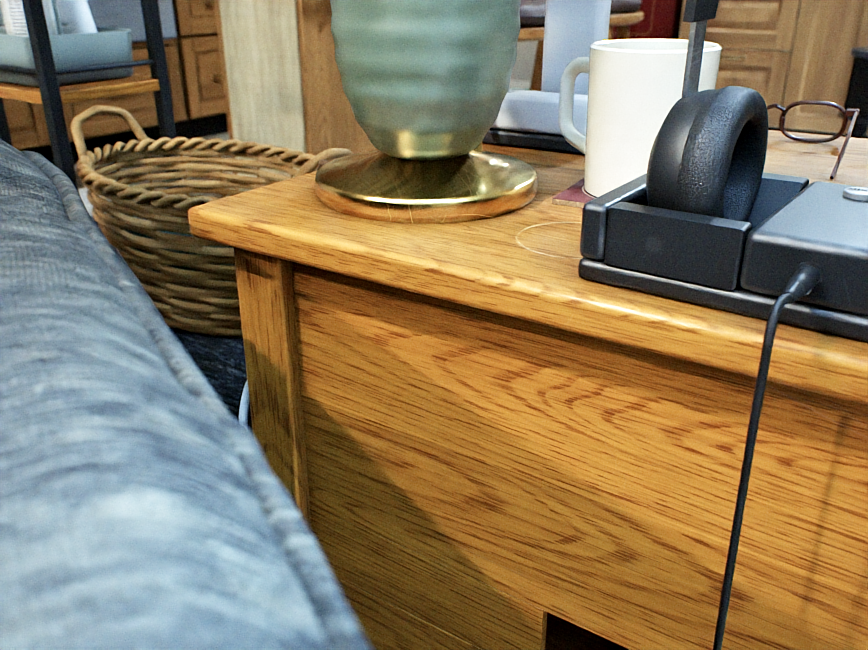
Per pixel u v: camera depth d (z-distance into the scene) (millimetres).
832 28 3167
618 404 462
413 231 516
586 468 490
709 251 390
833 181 624
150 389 201
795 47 3255
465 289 455
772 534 437
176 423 189
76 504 142
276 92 2251
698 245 392
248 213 553
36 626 115
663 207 419
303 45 2145
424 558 598
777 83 3333
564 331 466
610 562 504
